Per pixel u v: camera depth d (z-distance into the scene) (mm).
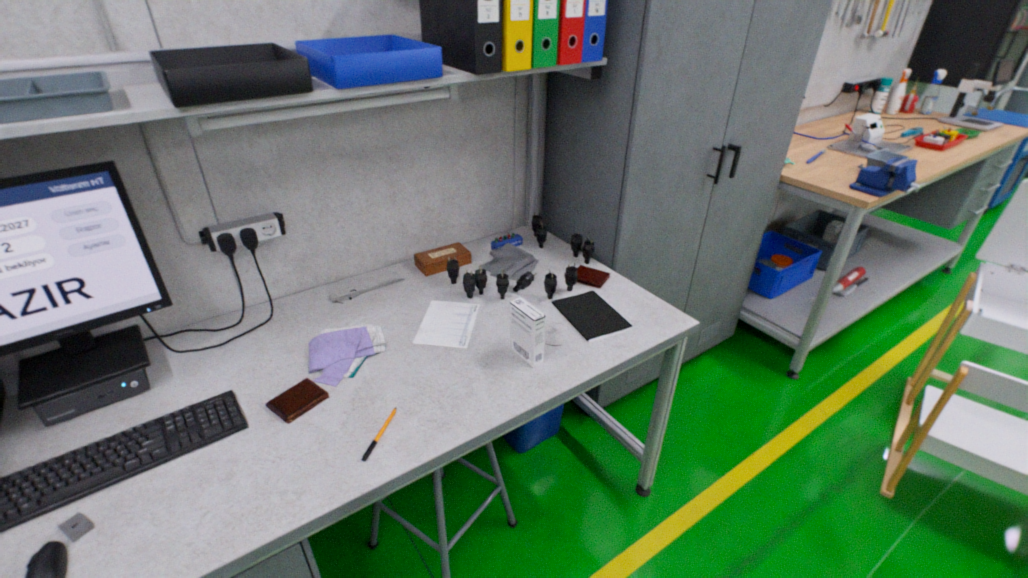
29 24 1037
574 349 1392
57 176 1052
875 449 2108
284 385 1265
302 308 1541
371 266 1734
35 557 865
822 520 1838
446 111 1637
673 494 1922
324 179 1513
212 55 1166
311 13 1307
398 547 1739
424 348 1389
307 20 1309
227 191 1380
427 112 1603
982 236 3755
